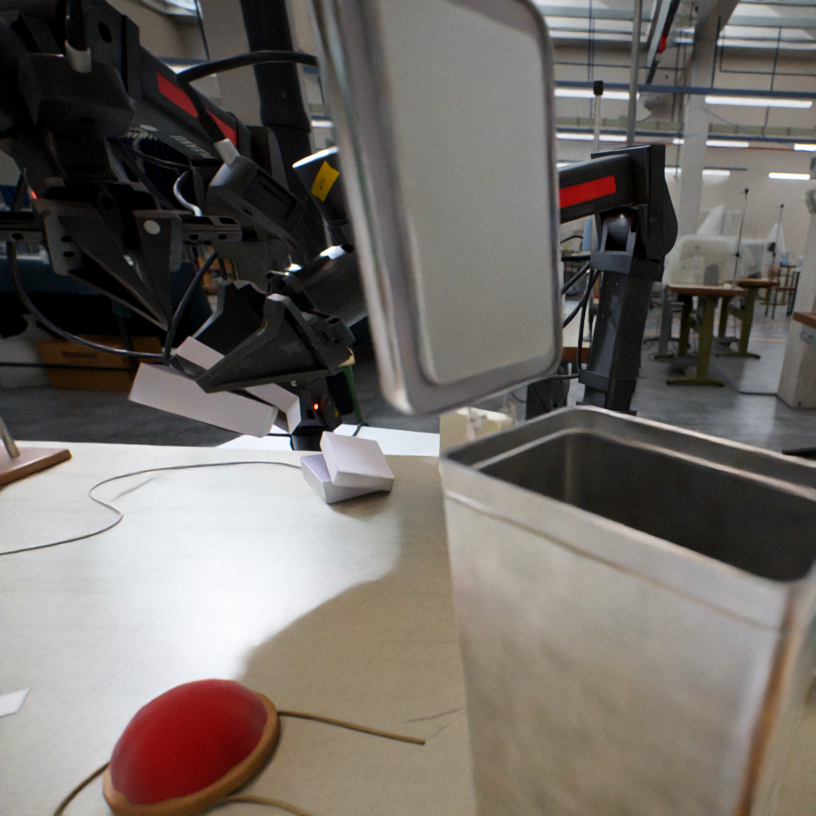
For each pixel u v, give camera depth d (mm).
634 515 227
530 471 212
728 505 199
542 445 212
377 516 494
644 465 215
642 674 142
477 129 156
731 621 118
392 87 131
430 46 137
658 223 601
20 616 352
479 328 176
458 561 177
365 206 139
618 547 131
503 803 219
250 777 255
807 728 294
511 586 164
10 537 438
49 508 483
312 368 387
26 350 3455
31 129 357
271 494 526
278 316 351
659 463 211
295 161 2617
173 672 313
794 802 254
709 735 134
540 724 181
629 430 214
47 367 3350
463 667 200
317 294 399
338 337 365
